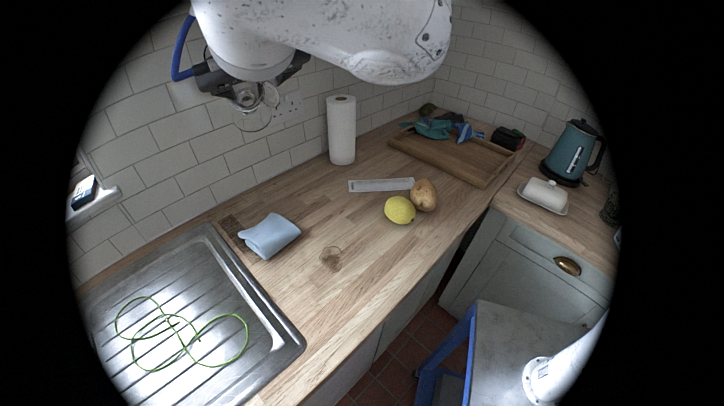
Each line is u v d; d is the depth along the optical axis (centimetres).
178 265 60.2
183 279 57.2
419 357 125.9
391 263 59.4
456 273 112.6
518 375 47.8
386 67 12.3
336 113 76.9
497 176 83.8
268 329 48.7
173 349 45.3
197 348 45.7
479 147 98.4
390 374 120.6
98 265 56.9
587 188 80.8
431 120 109.7
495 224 85.1
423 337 133.4
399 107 118.1
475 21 95.9
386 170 88.0
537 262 79.3
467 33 101.7
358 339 46.9
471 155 93.6
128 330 47.4
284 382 41.5
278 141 80.4
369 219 70.3
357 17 9.9
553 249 73.4
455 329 73.4
